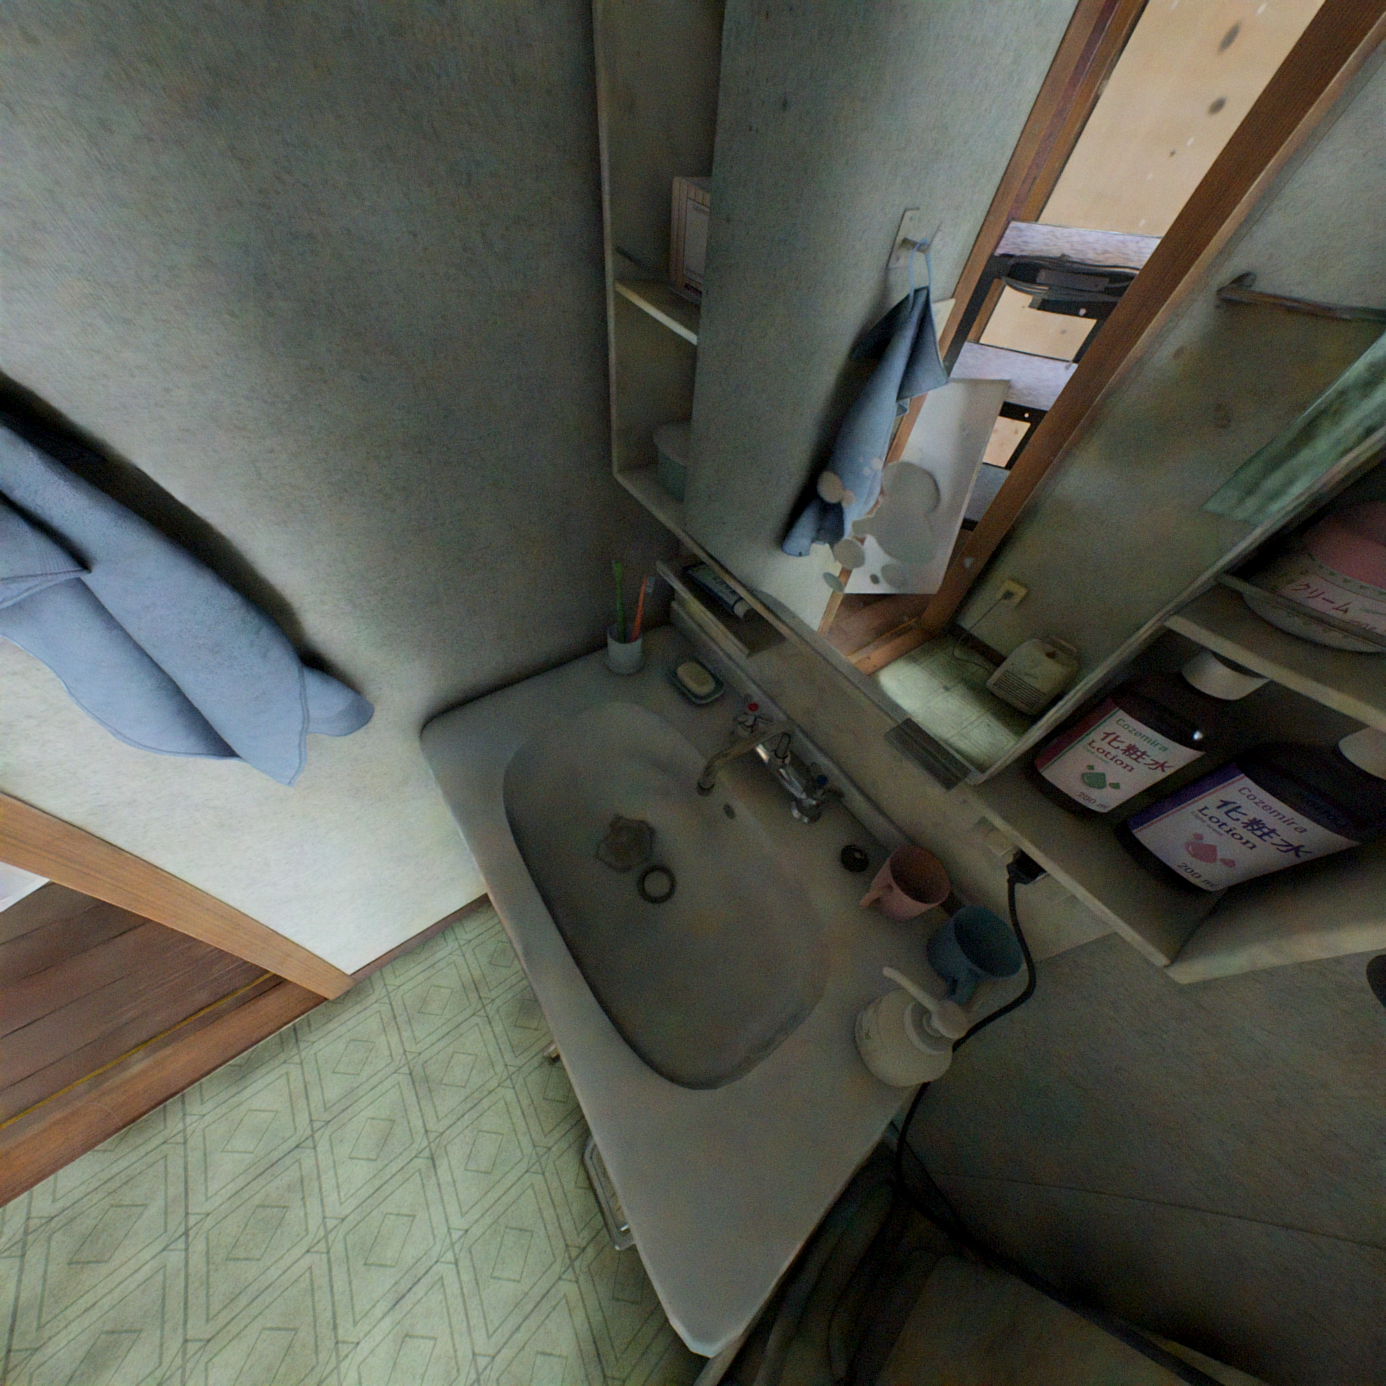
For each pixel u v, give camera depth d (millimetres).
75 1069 1168
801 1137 562
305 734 604
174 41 387
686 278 551
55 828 646
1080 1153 751
